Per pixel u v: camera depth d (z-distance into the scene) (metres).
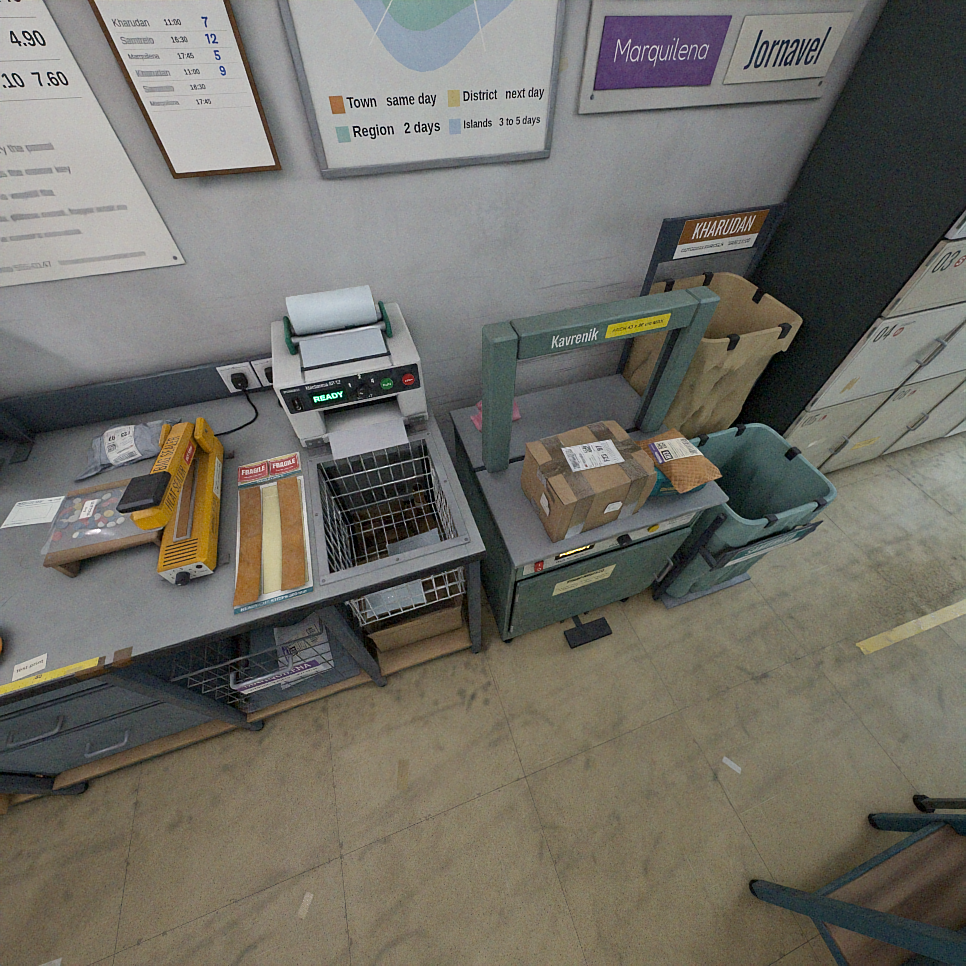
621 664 1.583
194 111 0.779
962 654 1.619
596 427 1.030
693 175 1.214
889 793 1.345
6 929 1.137
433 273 1.179
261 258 1.014
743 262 1.522
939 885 1.003
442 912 1.166
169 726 1.234
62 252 0.882
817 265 1.321
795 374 1.478
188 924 1.146
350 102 0.852
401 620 1.530
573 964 1.108
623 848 1.254
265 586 0.851
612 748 1.413
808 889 1.203
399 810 1.304
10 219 0.820
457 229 1.112
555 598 1.302
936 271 1.106
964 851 1.042
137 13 0.679
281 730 1.436
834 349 1.336
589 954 1.119
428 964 1.105
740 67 1.030
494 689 1.524
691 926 1.154
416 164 0.964
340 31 0.775
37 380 1.053
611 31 0.897
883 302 1.183
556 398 1.353
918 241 1.079
